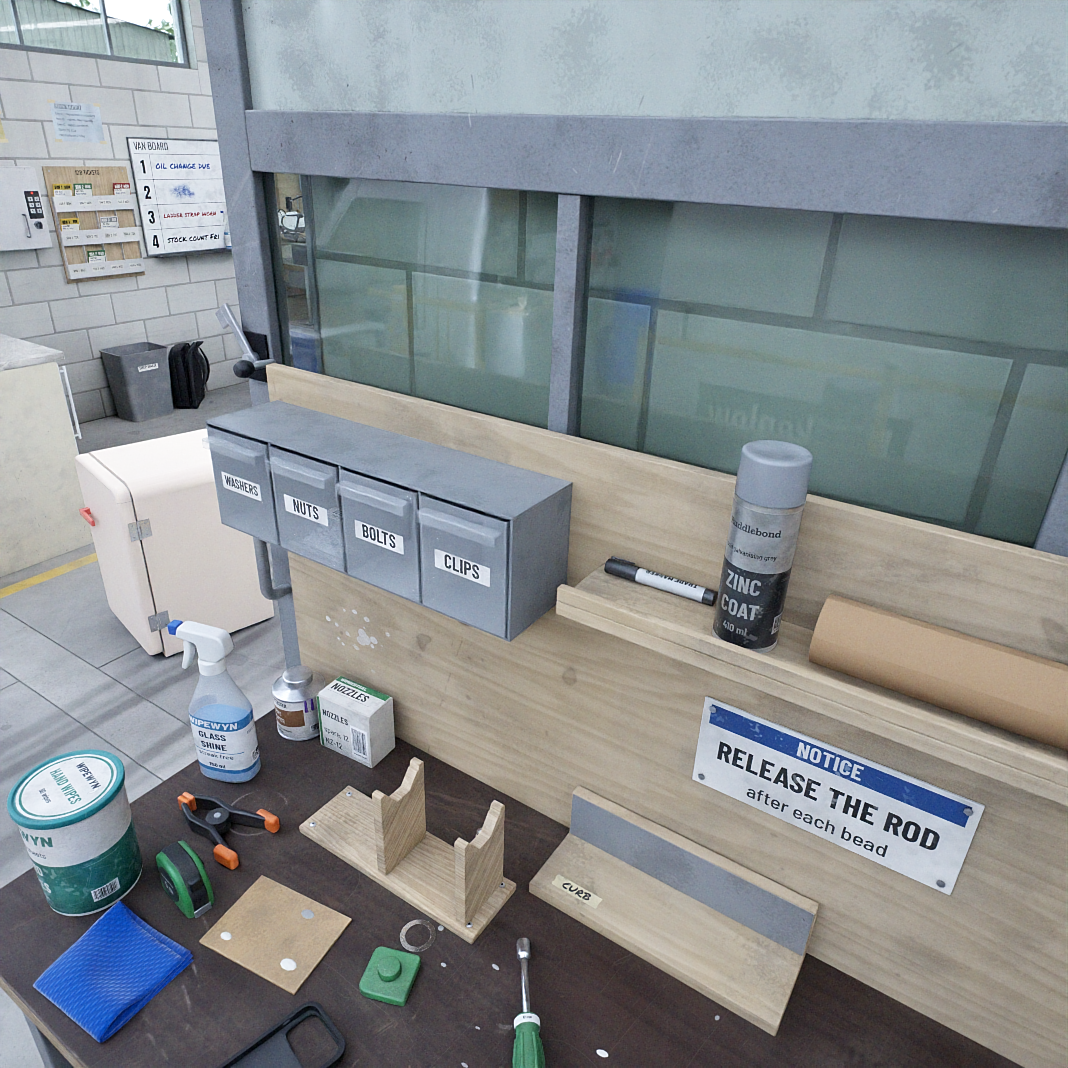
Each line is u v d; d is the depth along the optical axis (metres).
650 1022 0.903
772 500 0.708
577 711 1.060
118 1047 0.857
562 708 1.074
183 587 2.848
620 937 0.981
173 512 2.725
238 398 5.812
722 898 1.004
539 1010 0.911
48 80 4.510
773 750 0.901
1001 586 0.706
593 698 1.035
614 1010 0.914
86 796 0.959
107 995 0.889
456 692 1.189
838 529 0.771
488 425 0.969
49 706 2.646
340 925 0.995
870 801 0.855
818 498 0.782
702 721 0.943
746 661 0.752
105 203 4.917
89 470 2.738
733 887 0.987
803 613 0.824
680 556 0.883
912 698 0.725
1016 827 0.778
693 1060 0.866
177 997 0.909
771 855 0.963
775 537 0.724
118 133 4.907
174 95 5.134
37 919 0.992
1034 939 0.810
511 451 0.964
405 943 0.980
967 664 0.673
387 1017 0.897
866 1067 0.866
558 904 1.028
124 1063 0.843
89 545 3.678
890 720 0.691
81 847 0.952
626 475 0.884
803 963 0.975
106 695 2.708
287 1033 0.874
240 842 1.112
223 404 5.670
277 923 0.995
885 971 0.930
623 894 1.036
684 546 0.875
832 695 0.714
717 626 0.796
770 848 0.960
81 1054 0.850
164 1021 0.884
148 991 0.907
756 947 0.973
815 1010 0.922
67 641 2.984
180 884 0.982
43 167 4.596
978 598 0.721
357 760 1.262
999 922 0.825
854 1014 0.920
